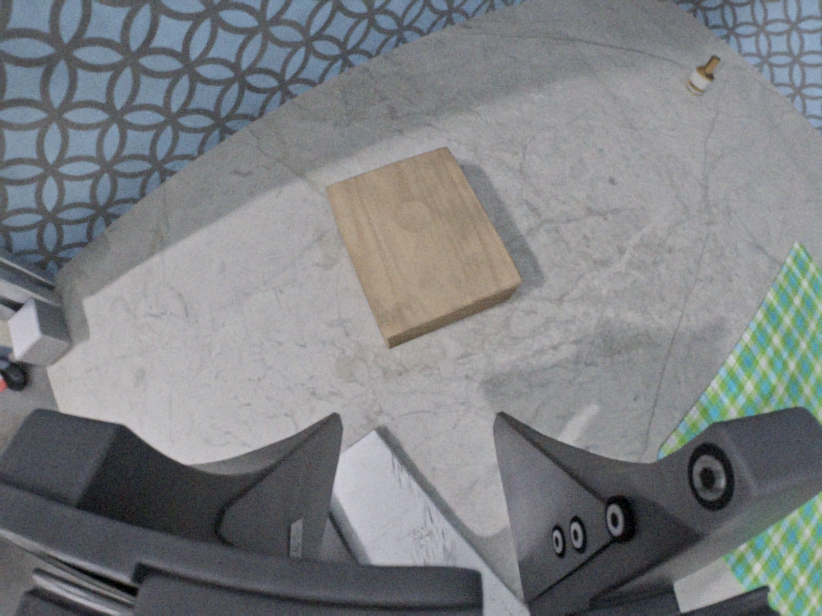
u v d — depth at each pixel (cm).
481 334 25.4
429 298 22.3
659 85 33.7
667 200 28.9
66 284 26.4
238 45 23.7
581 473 6.9
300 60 28.7
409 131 30.5
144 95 21.7
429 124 30.7
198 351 24.9
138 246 27.4
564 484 7.5
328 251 27.1
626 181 29.3
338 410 23.9
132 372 24.3
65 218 23.9
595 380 24.4
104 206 26.3
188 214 28.2
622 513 5.1
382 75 32.7
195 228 27.8
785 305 25.8
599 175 29.4
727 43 38.2
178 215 28.2
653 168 29.9
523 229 27.7
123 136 23.0
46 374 99.8
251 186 28.9
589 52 34.8
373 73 32.8
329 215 28.0
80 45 15.7
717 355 24.8
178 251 27.2
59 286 26.4
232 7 20.8
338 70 32.3
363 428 23.6
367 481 21.8
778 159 31.5
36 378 99.2
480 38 34.8
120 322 25.5
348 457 22.2
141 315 25.7
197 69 23.1
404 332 22.1
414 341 25.2
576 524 6.7
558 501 7.8
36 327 21.6
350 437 23.4
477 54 33.8
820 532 19.5
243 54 24.7
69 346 24.6
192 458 22.7
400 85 32.2
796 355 24.4
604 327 25.5
